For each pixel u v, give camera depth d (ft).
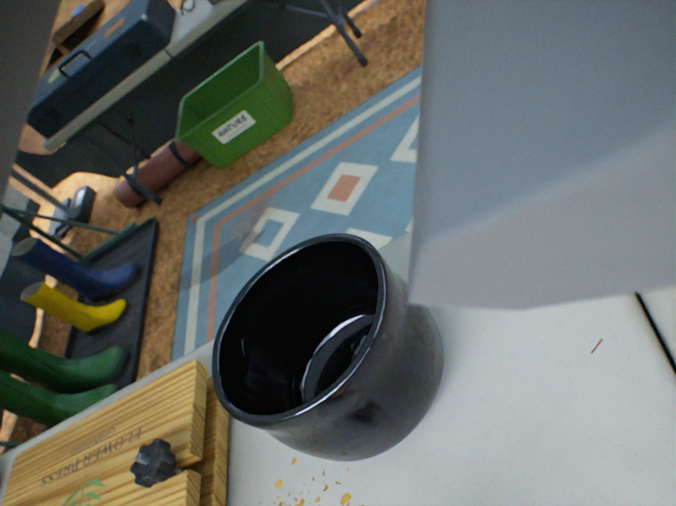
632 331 1.077
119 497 1.390
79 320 6.996
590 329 1.121
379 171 5.830
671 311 1.057
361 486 1.219
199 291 6.485
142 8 6.404
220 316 6.054
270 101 6.972
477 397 1.177
